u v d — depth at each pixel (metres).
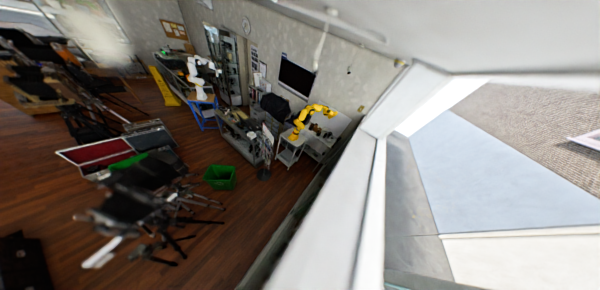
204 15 2.939
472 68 0.590
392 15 0.419
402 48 0.793
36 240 1.180
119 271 1.221
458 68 0.689
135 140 1.788
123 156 1.774
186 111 3.049
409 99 1.057
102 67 0.218
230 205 1.920
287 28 1.966
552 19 0.199
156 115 2.683
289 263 0.419
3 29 1.393
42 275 1.067
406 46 0.709
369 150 1.156
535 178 2.139
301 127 1.934
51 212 1.343
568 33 0.211
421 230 2.734
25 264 1.033
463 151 3.613
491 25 0.269
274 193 2.276
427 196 3.652
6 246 1.019
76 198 1.472
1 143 1.605
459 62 0.587
